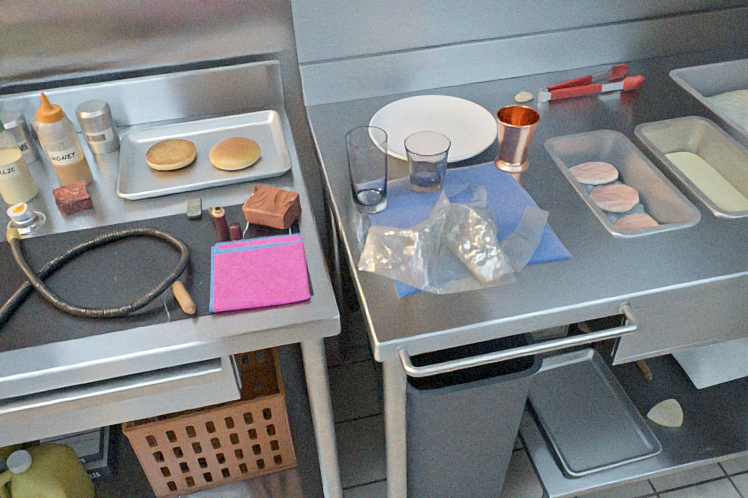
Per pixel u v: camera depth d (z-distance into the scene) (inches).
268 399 54.07
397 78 59.64
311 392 45.61
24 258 43.05
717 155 54.11
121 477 61.29
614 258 42.95
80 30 52.91
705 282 41.18
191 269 42.96
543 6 58.97
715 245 43.55
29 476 52.16
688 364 66.18
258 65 56.48
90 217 47.60
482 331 39.38
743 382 66.57
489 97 59.56
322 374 44.39
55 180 51.33
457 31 58.69
